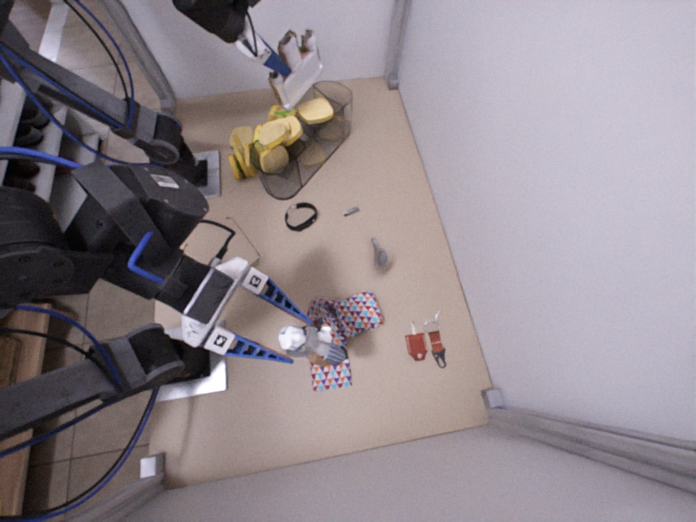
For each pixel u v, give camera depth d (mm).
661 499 231
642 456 274
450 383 581
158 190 226
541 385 438
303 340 351
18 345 1130
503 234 474
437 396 572
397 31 730
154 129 575
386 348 602
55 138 1400
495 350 552
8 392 331
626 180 274
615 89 270
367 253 674
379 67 844
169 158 608
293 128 623
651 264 263
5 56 382
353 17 711
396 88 850
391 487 356
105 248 223
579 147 316
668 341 259
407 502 311
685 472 239
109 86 1871
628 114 263
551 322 398
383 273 658
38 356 1132
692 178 224
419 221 705
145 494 466
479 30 450
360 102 833
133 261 209
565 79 319
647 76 243
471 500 290
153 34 670
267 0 649
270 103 826
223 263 309
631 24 248
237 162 710
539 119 364
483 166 499
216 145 771
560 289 374
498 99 434
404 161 765
